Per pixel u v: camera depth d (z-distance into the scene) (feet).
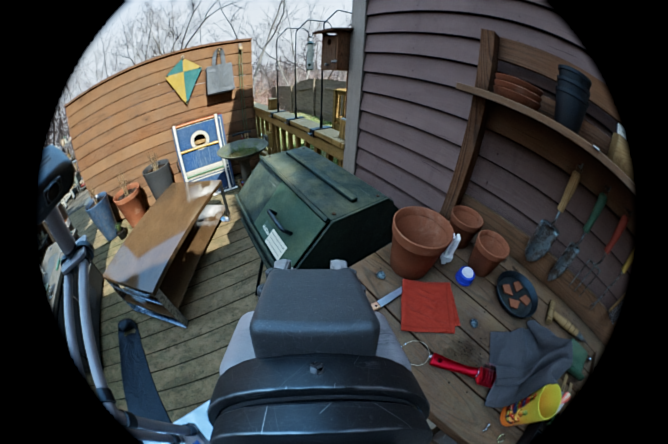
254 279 4.927
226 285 4.692
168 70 4.770
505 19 1.001
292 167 2.583
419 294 1.566
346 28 2.547
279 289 0.197
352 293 0.197
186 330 3.564
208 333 3.638
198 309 4.047
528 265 1.690
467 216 2.026
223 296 4.439
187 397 2.372
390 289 1.630
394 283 1.676
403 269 1.640
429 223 1.754
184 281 4.017
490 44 1.140
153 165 6.086
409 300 1.521
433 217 1.717
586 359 0.618
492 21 1.141
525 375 0.763
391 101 2.808
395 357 0.187
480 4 1.093
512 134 1.487
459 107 2.016
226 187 7.979
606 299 0.783
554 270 1.342
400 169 3.185
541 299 1.390
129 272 2.908
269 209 2.116
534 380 0.627
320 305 0.174
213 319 3.929
